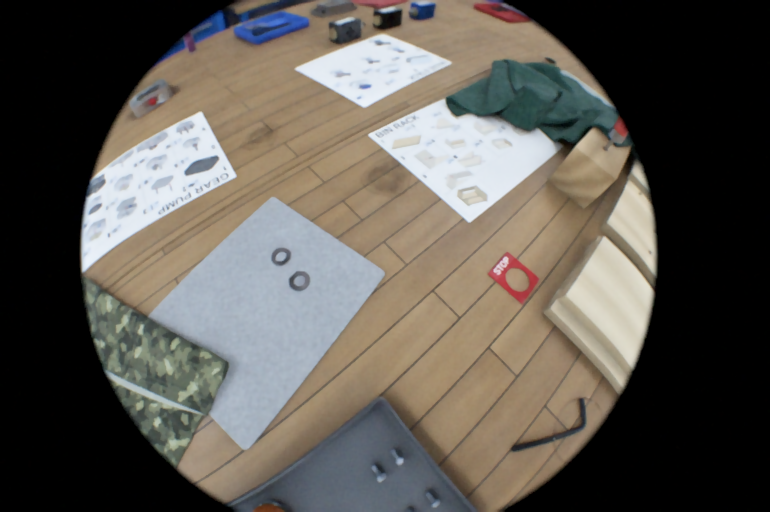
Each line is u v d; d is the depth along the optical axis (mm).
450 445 216
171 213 327
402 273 293
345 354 253
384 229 320
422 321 269
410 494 195
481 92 450
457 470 206
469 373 246
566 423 220
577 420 221
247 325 260
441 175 362
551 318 267
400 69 498
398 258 302
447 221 327
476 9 749
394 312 273
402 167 368
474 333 264
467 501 178
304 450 213
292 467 191
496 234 319
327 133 400
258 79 480
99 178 363
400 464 199
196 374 228
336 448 212
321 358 251
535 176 368
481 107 430
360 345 257
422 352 255
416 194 346
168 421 214
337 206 335
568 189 346
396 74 488
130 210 330
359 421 223
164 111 441
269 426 221
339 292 279
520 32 670
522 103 392
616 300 247
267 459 208
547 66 464
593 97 493
